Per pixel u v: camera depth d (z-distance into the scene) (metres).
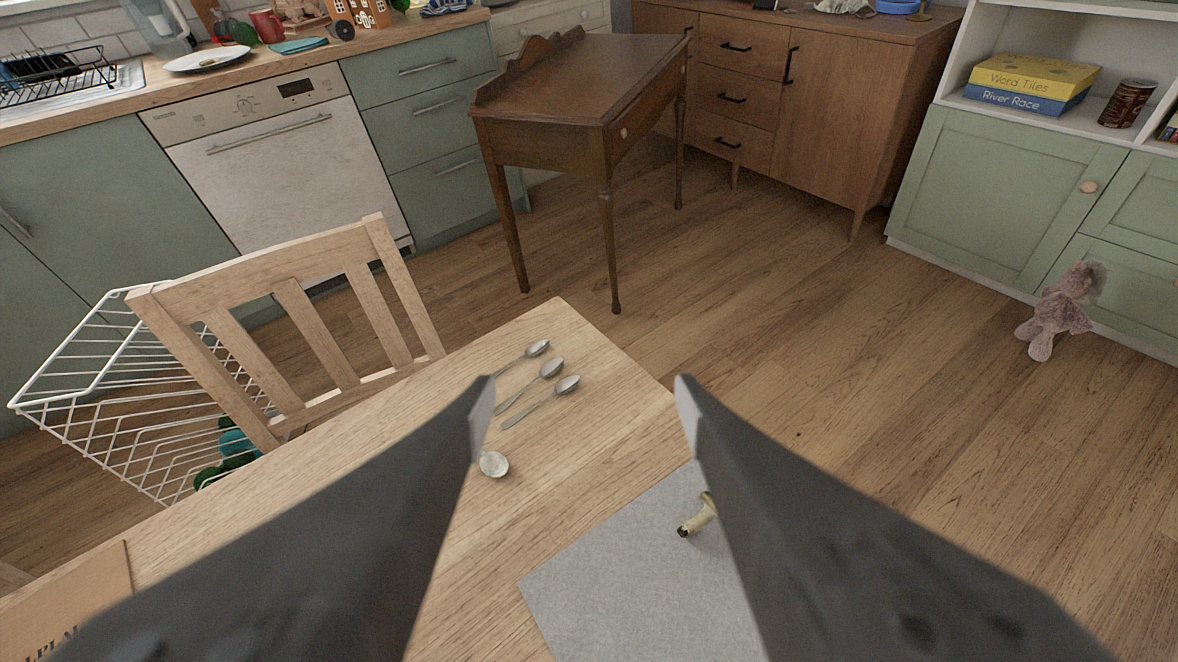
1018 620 0.057
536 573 0.510
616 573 0.503
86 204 1.488
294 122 1.703
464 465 0.107
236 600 0.059
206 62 1.588
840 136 1.859
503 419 0.662
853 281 1.914
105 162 1.467
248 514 0.593
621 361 0.718
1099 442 1.347
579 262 2.167
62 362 1.650
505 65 1.626
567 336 0.766
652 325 1.837
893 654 0.053
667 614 0.471
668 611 0.473
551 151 1.508
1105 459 1.311
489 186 2.291
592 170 1.493
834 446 1.410
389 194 2.028
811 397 1.539
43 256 1.489
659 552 0.514
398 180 2.021
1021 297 1.747
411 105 1.905
